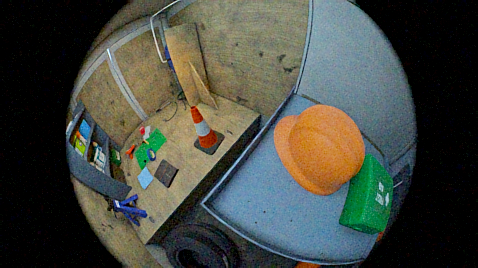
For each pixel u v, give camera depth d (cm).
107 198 25.8
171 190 71.3
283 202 20.8
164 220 55.5
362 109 40.7
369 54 14.6
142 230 43.4
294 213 18.9
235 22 49.9
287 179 23.8
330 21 18.8
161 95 132.4
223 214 19.9
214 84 125.9
